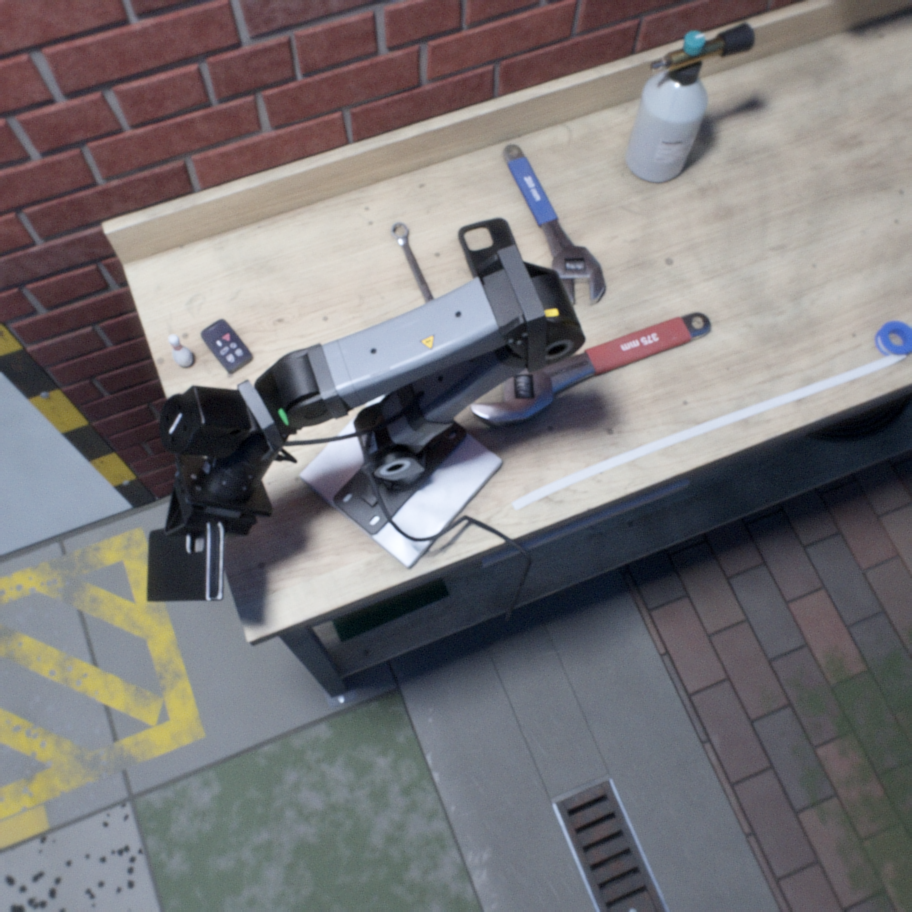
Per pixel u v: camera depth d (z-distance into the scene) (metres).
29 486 2.177
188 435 0.901
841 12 1.471
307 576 1.200
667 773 1.989
